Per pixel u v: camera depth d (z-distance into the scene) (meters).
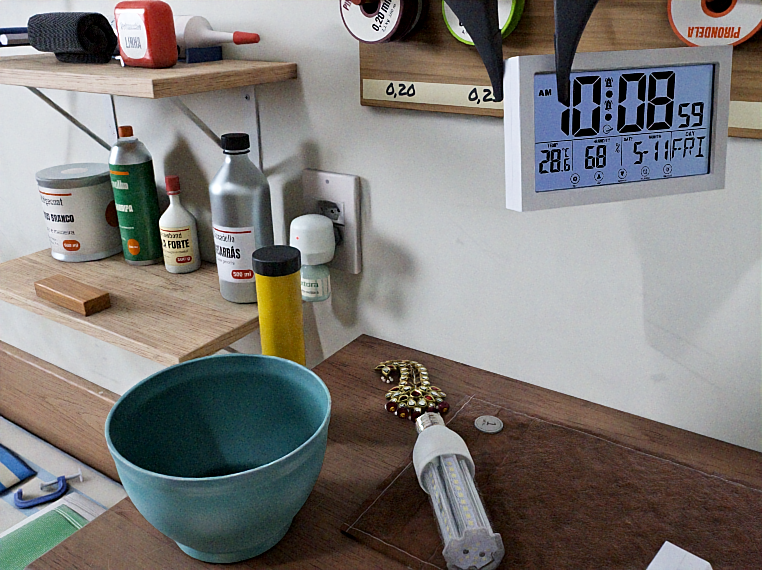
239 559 0.481
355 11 0.613
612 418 0.650
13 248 1.261
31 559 0.954
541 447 0.600
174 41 0.680
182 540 0.451
